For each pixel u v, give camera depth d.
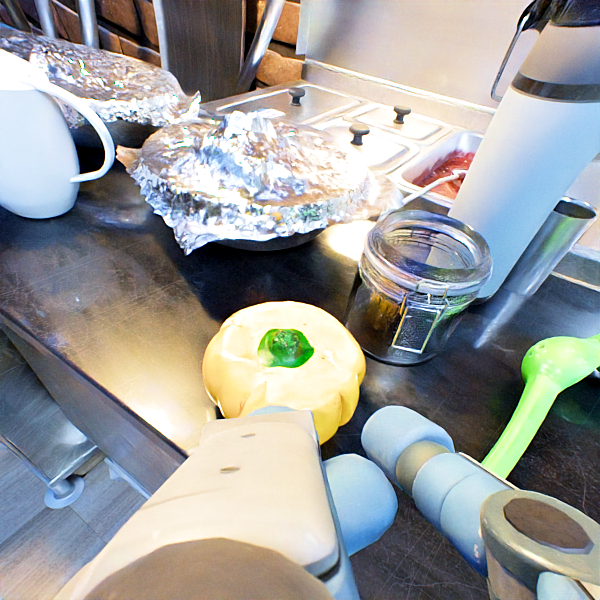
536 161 0.291
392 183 0.427
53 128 0.383
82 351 0.318
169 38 1.006
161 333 0.340
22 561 0.931
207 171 0.347
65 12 1.248
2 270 0.376
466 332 0.383
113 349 0.323
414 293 0.267
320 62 0.831
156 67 0.613
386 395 0.318
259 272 0.416
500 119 0.300
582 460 0.296
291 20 0.860
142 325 0.345
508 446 0.270
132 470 0.688
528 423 0.280
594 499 0.277
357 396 0.258
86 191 0.496
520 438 0.274
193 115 0.551
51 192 0.412
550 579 0.071
